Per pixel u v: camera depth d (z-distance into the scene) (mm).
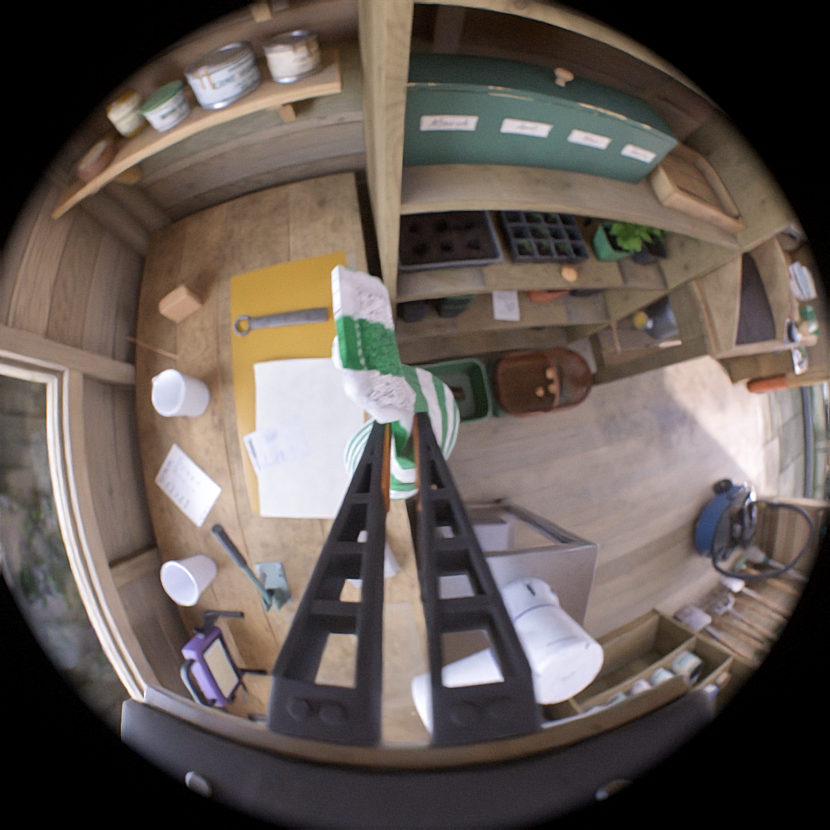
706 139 356
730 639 1000
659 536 1494
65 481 350
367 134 447
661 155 305
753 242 377
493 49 334
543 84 244
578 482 1493
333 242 634
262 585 514
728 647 888
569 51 301
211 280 616
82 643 585
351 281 101
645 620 1379
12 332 221
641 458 1521
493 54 348
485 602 58
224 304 614
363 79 334
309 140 556
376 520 79
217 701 391
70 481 357
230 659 492
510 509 1319
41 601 468
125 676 315
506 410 1325
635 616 1450
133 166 373
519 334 1428
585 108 250
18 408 592
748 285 657
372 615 58
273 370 600
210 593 565
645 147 298
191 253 619
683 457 1538
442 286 699
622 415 1532
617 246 662
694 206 372
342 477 599
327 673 563
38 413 710
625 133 280
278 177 654
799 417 1678
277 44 208
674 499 1516
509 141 334
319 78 283
